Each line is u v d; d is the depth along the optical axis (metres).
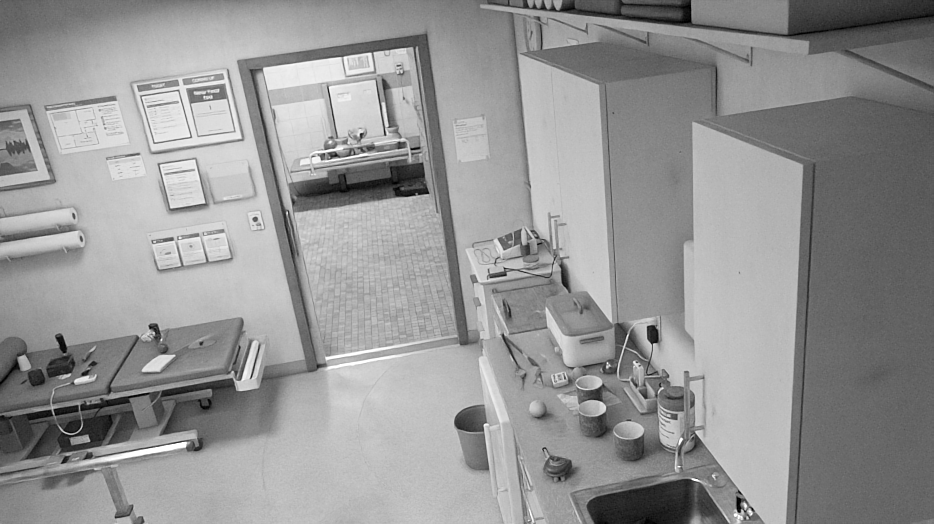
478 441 3.797
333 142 9.019
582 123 2.165
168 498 3.989
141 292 4.779
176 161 4.514
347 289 6.473
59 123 4.349
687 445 2.398
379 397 4.704
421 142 8.518
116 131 4.410
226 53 4.348
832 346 1.174
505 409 2.889
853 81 1.425
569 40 3.344
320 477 3.999
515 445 2.861
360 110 9.317
